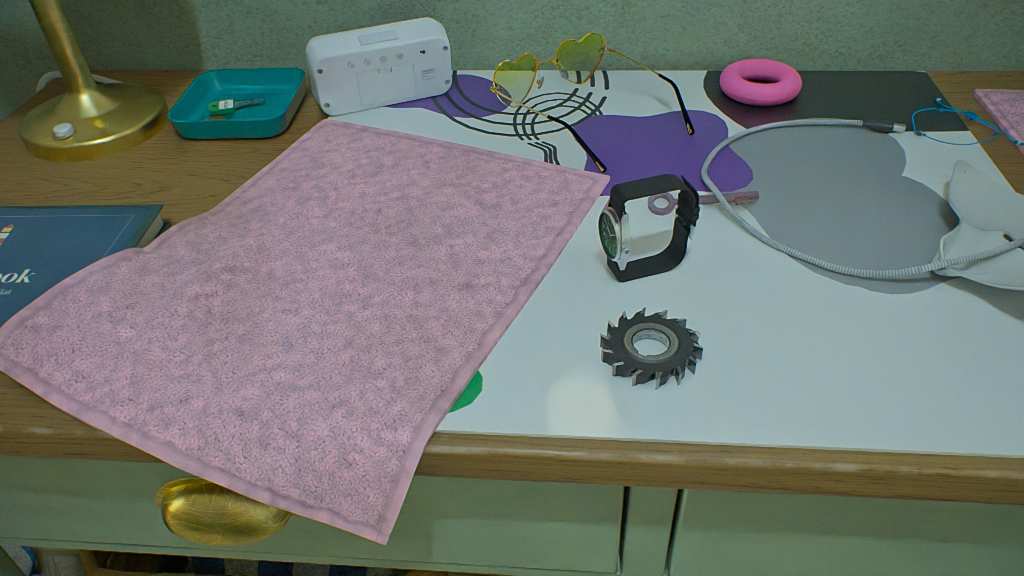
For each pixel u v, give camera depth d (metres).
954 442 0.413
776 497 0.466
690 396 0.445
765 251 0.546
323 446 0.428
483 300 0.510
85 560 0.739
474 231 0.570
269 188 0.630
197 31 0.807
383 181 0.629
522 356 0.475
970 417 0.425
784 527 0.486
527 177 0.625
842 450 0.415
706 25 0.757
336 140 0.684
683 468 0.417
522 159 0.647
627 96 0.737
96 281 0.511
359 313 0.505
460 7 0.766
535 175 0.627
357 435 0.429
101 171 0.672
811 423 0.426
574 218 0.578
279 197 0.616
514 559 0.538
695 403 0.441
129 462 0.501
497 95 0.705
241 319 0.505
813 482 0.416
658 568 0.534
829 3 0.733
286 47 0.810
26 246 0.555
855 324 0.485
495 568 0.553
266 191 0.627
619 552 0.556
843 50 0.761
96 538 0.570
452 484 0.486
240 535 0.501
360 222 0.585
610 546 0.517
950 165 0.622
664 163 0.642
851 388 0.445
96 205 0.594
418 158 0.655
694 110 0.711
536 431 0.429
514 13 0.765
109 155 0.692
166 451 0.433
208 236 0.566
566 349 0.478
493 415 0.439
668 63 0.785
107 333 0.485
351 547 0.547
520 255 0.546
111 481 0.518
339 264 0.546
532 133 0.689
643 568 0.535
